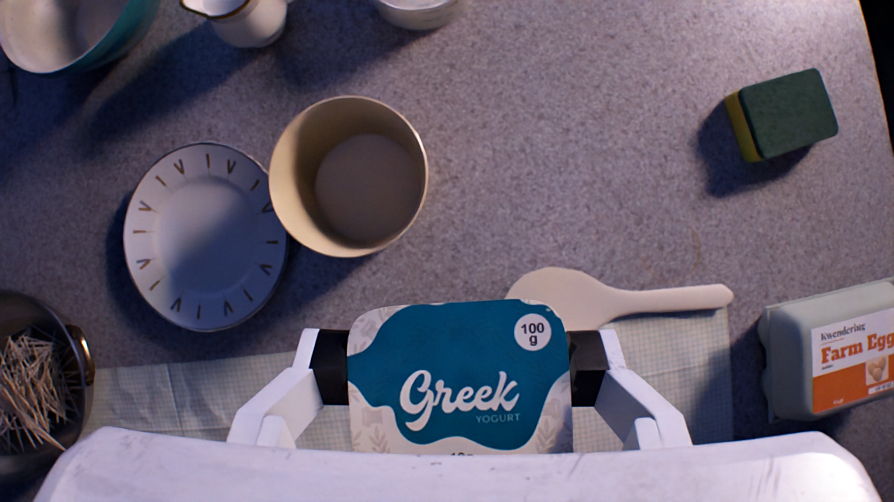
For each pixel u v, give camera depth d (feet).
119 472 0.325
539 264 1.387
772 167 1.363
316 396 0.469
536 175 1.385
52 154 1.429
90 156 1.424
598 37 1.374
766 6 1.356
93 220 1.426
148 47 1.415
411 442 0.457
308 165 1.322
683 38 1.366
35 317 1.430
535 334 0.460
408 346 0.467
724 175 1.368
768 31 1.357
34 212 1.434
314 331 0.489
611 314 1.363
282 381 0.437
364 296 1.402
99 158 1.423
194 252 1.394
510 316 0.463
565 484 0.327
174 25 1.411
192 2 1.150
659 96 1.371
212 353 1.418
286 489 0.326
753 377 1.371
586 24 1.375
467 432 0.454
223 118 1.409
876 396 1.134
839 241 1.358
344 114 1.217
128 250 1.365
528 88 1.382
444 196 1.393
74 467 0.320
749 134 1.290
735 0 1.359
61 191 1.429
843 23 1.347
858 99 1.349
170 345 1.422
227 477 0.331
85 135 1.424
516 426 0.451
